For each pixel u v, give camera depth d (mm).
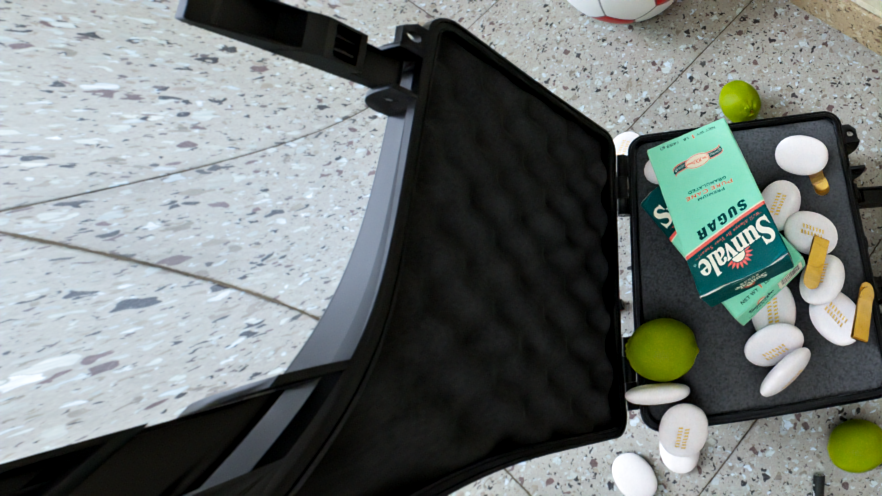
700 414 460
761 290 470
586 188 515
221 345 613
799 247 527
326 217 665
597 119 724
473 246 346
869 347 511
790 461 565
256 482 235
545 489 544
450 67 355
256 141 706
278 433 251
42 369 615
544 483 547
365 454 264
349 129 716
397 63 314
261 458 241
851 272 539
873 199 609
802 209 564
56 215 669
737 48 770
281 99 731
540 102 470
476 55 388
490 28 788
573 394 422
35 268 650
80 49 744
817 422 581
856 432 531
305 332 612
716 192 471
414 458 275
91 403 602
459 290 324
